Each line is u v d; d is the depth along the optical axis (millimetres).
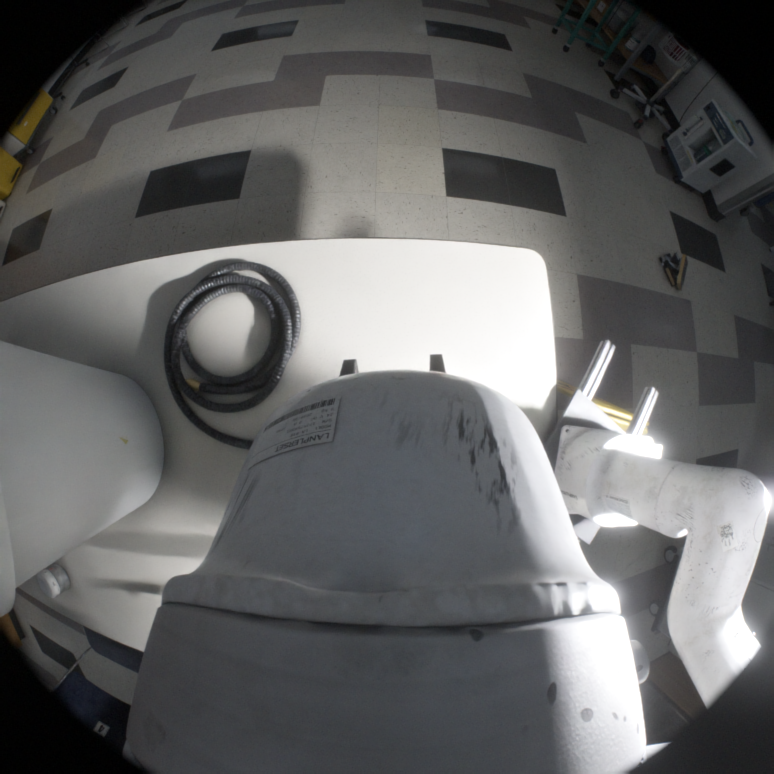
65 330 399
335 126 1212
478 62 1287
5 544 103
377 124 1222
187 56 1204
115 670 1000
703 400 1253
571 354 1212
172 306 413
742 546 129
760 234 1408
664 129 1369
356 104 1224
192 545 398
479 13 1340
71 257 1114
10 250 1079
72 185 1126
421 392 61
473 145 1241
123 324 407
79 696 396
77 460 219
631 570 1186
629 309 1242
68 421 217
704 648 109
